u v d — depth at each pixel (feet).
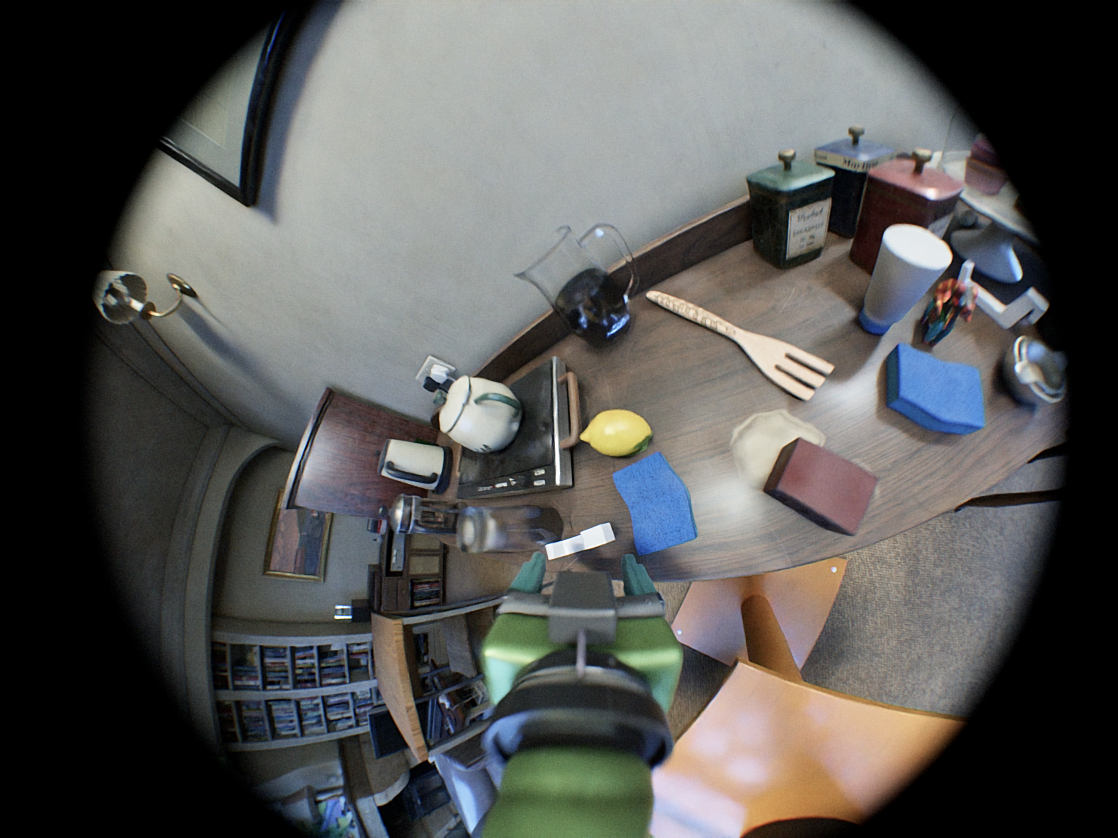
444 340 1.497
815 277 0.506
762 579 1.789
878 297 0.244
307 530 3.637
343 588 3.841
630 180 0.662
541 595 0.332
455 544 1.486
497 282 1.139
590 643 0.207
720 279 0.826
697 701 1.386
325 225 0.503
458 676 4.128
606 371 1.103
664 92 0.289
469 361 1.761
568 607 0.228
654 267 0.986
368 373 1.660
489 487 1.171
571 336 1.426
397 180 0.494
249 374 1.065
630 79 0.262
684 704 1.447
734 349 0.703
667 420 0.802
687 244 0.845
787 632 1.257
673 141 0.473
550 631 0.214
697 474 0.660
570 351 1.368
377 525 5.538
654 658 0.176
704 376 0.757
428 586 5.516
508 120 0.400
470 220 0.777
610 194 0.729
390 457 1.545
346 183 0.393
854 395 0.369
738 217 0.661
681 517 0.571
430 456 1.861
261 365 1.058
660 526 0.600
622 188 0.699
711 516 0.580
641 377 0.951
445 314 1.282
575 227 0.884
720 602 1.984
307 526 3.684
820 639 0.951
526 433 1.105
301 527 3.500
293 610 2.156
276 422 2.202
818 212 0.336
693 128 0.402
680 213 0.785
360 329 1.194
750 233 0.719
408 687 0.898
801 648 1.034
